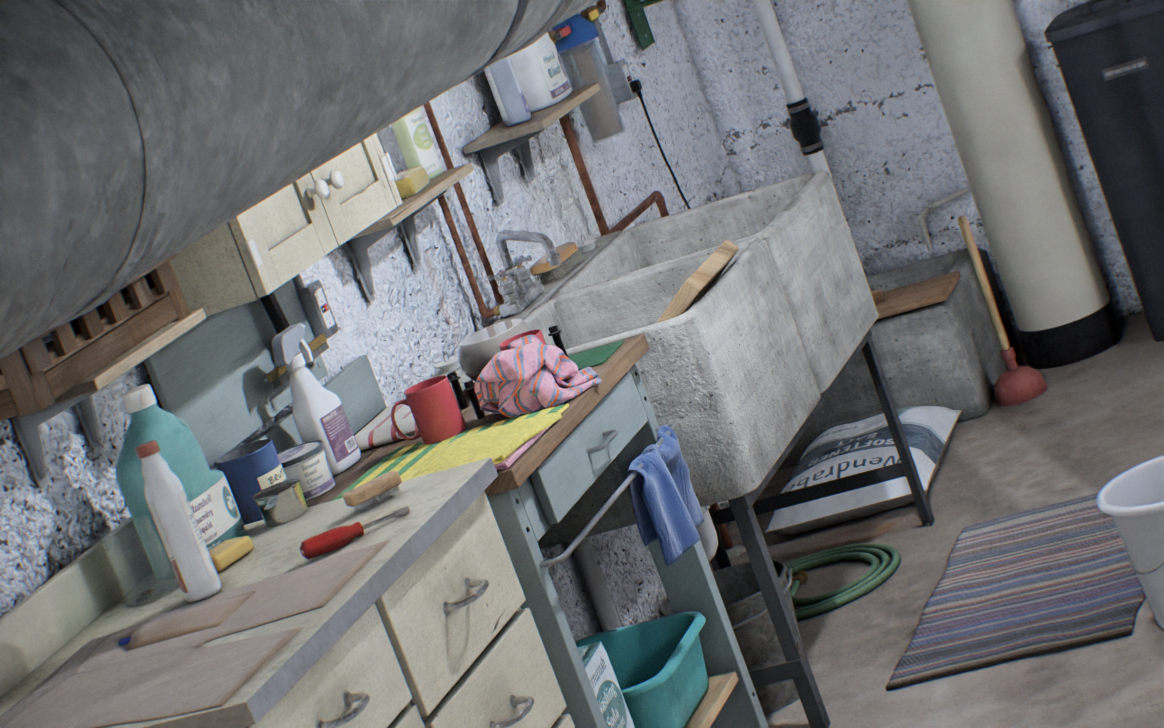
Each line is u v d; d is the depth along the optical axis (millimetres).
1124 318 7470
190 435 4268
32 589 4087
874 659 5534
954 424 6922
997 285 7504
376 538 3994
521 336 4922
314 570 3924
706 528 5814
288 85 1810
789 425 5400
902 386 7064
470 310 5820
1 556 4036
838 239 6054
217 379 4690
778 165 7649
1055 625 5323
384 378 5361
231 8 1755
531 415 4672
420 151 5539
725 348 5170
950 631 5502
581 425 4676
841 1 7454
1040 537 5884
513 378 4689
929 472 6537
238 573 4094
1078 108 6980
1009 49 7064
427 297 5637
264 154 1797
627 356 4937
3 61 1505
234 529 4306
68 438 4279
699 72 7639
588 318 5735
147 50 1638
